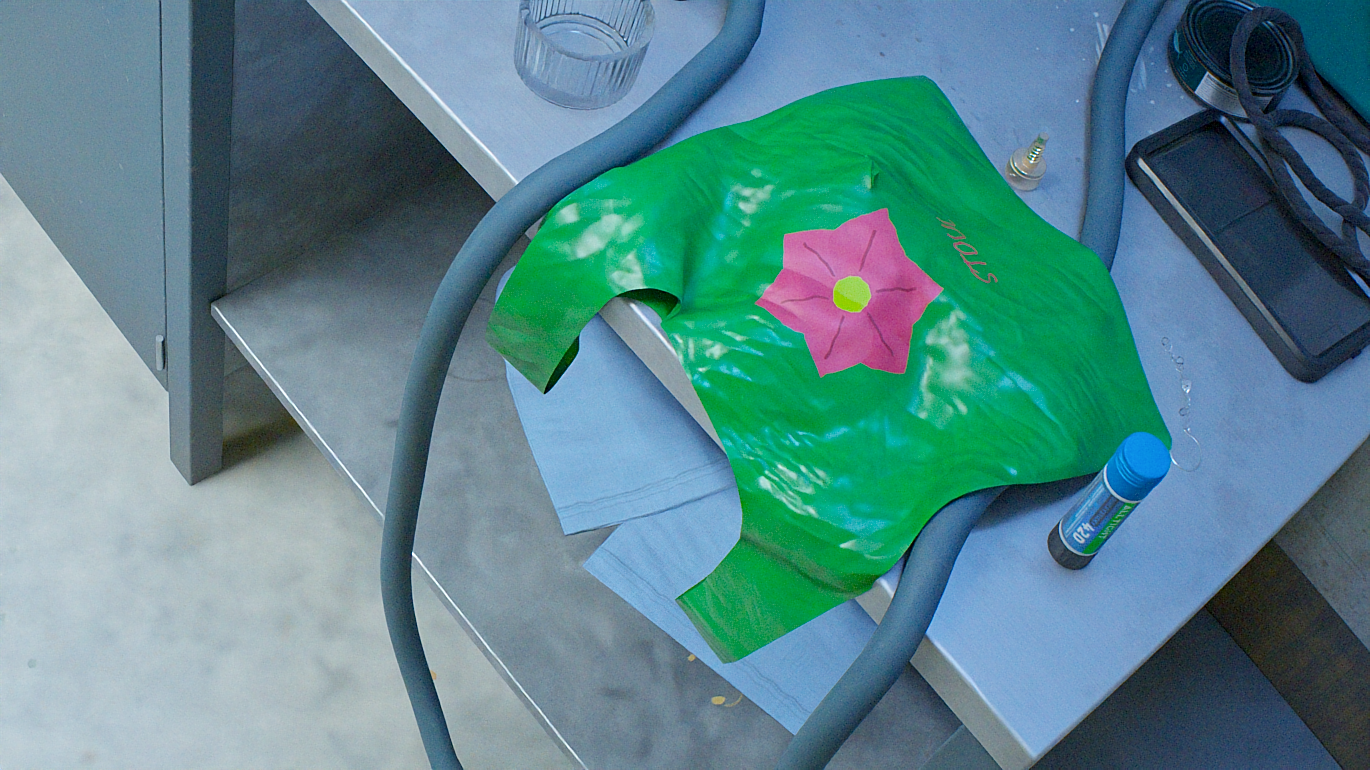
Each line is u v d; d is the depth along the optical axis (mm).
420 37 1018
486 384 1539
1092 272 917
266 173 1543
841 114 960
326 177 1609
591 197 941
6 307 1940
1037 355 876
